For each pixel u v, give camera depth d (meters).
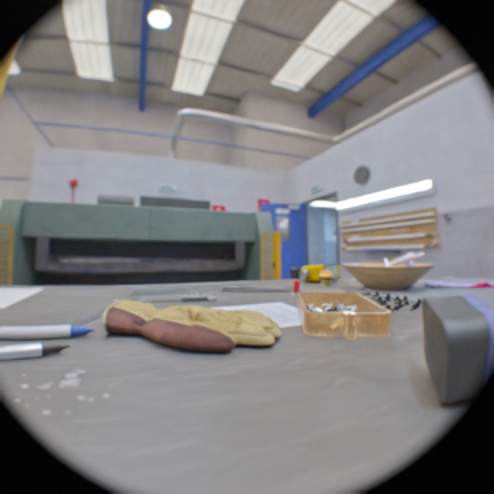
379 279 0.668
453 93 2.447
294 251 5.063
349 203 3.899
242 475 0.112
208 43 6.308
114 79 7.474
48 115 7.688
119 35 5.854
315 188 4.773
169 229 2.356
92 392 0.185
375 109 8.444
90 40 5.799
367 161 3.696
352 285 0.852
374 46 6.165
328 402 0.178
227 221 2.564
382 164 3.441
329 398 0.184
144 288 0.786
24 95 7.414
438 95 2.626
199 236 2.450
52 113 7.738
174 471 0.113
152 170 4.831
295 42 6.103
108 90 8.177
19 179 7.270
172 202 2.484
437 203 2.702
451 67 5.771
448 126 2.547
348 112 9.676
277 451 0.129
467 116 2.327
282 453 0.128
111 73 7.322
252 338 0.293
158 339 0.293
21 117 7.365
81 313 0.441
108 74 7.329
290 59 6.919
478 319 0.147
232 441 0.139
